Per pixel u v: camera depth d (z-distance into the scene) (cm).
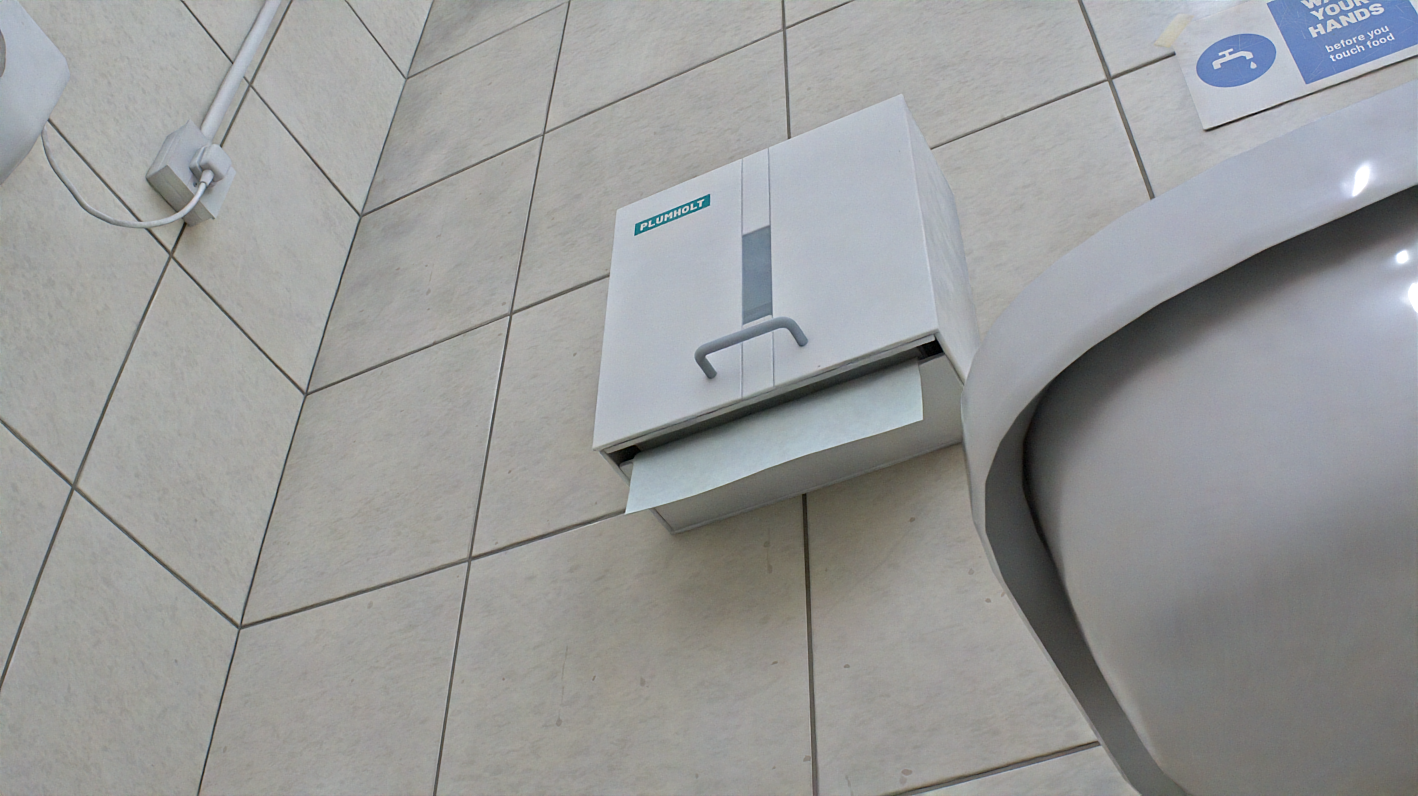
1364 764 49.1
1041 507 54.1
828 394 94.9
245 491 131.6
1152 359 48.2
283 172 157.0
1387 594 41.9
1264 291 46.3
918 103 130.3
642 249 113.8
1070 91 120.9
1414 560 40.9
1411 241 44.0
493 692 103.2
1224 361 45.9
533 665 103.3
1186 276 46.5
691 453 97.5
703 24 161.3
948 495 96.2
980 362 54.0
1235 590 43.3
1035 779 77.8
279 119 160.1
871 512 98.5
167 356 128.0
